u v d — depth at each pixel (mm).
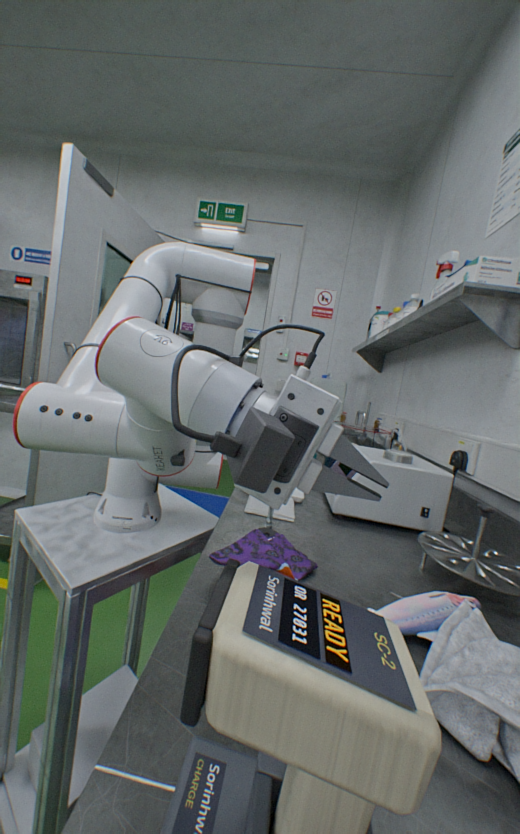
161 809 190
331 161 1856
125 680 836
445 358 1055
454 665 299
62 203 1230
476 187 1043
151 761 213
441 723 265
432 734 113
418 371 1254
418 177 1676
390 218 1883
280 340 1998
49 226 2103
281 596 156
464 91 1271
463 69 1249
